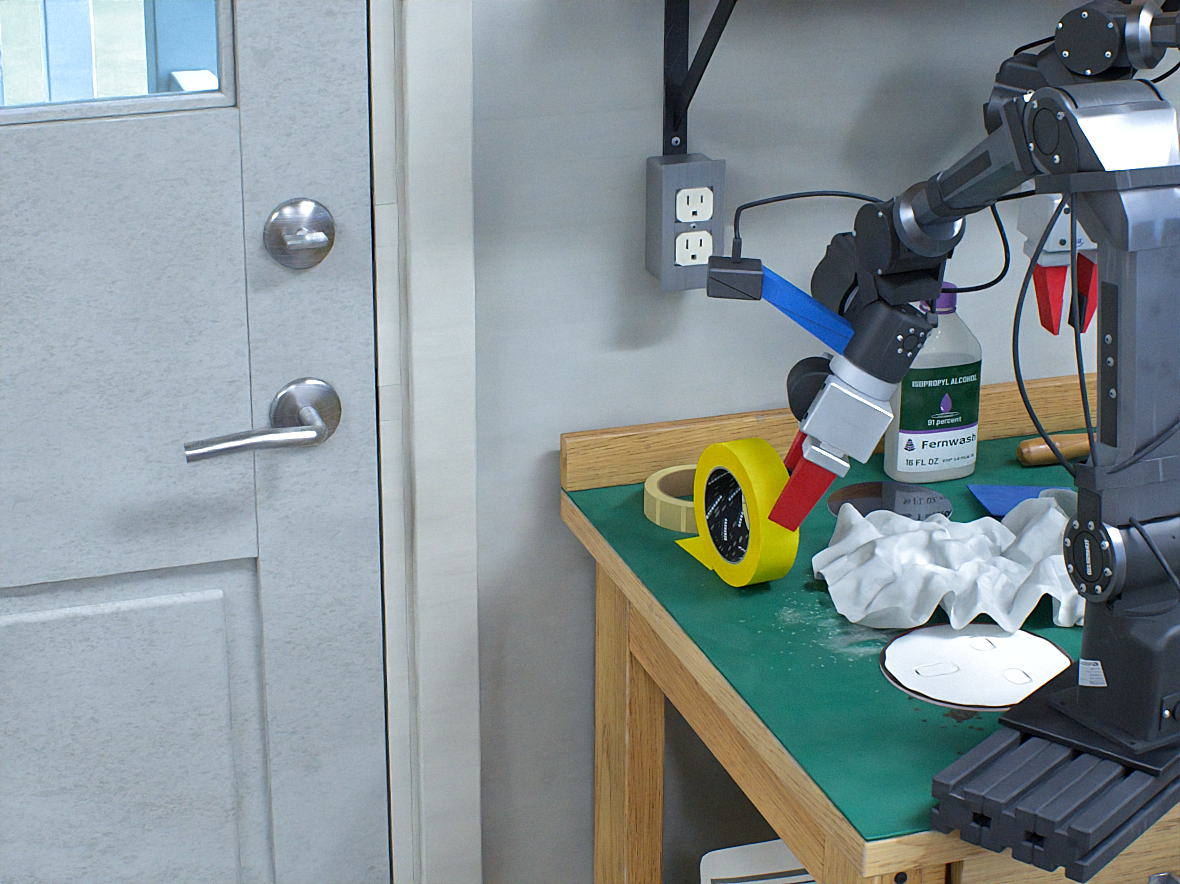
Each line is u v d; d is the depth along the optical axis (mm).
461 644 2249
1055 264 2047
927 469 2226
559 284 2177
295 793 2261
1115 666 1671
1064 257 2047
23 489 2081
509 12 2078
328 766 2263
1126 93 1628
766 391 2279
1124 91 1629
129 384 2080
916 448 2217
